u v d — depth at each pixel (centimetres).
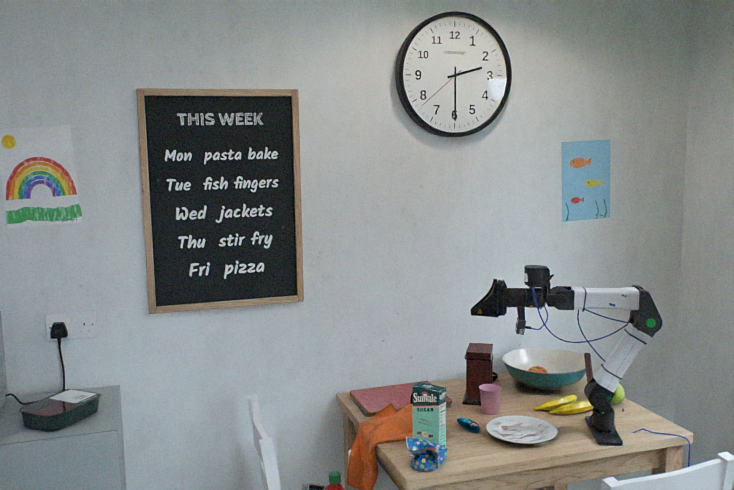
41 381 226.7
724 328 274.4
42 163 218.7
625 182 281.6
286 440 253.4
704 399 286.3
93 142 222.3
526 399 244.6
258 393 248.2
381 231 254.1
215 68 230.3
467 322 268.8
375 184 251.2
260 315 244.9
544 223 273.2
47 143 218.4
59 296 225.1
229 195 235.0
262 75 234.9
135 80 223.6
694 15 280.0
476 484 199.4
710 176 276.7
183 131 228.2
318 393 254.7
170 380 238.6
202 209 233.0
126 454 237.4
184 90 225.9
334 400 256.9
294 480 256.2
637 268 288.4
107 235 227.0
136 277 231.2
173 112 226.6
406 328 261.7
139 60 223.3
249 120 233.9
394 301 258.9
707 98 276.0
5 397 215.1
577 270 280.2
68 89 218.3
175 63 226.5
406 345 262.5
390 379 262.4
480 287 268.5
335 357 254.9
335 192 247.3
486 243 266.9
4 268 219.4
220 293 238.2
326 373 254.7
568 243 277.4
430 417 205.1
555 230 275.0
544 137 268.5
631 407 236.2
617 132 277.6
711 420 283.4
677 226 291.6
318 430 256.5
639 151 281.7
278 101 235.9
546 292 214.4
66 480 191.8
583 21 267.2
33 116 216.4
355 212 250.3
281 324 247.5
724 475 178.4
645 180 284.2
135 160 226.6
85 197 223.6
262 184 237.7
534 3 260.4
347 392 253.9
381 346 259.6
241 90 231.1
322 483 259.6
